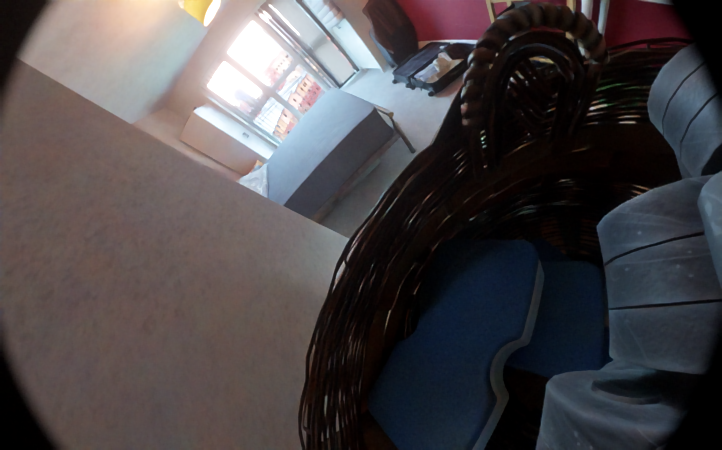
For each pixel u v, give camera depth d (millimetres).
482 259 104
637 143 58
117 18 497
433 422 66
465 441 51
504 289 83
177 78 1964
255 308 203
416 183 91
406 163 1481
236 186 326
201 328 138
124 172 148
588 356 51
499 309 79
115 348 72
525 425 97
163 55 1283
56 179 75
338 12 1633
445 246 135
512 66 52
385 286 135
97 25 403
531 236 168
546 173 124
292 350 199
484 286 93
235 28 1915
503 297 81
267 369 160
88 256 84
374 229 89
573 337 61
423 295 125
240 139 2588
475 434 51
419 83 1642
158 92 1701
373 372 125
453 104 70
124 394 59
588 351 52
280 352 186
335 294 91
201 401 96
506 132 85
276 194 1586
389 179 1532
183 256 168
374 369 127
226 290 188
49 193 67
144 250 133
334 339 94
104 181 122
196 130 2132
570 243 137
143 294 112
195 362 114
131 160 162
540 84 54
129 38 710
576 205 142
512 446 95
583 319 62
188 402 88
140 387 70
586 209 133
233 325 167
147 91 1439
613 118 59
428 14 1457
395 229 105
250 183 1836
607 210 118
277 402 140
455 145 82
